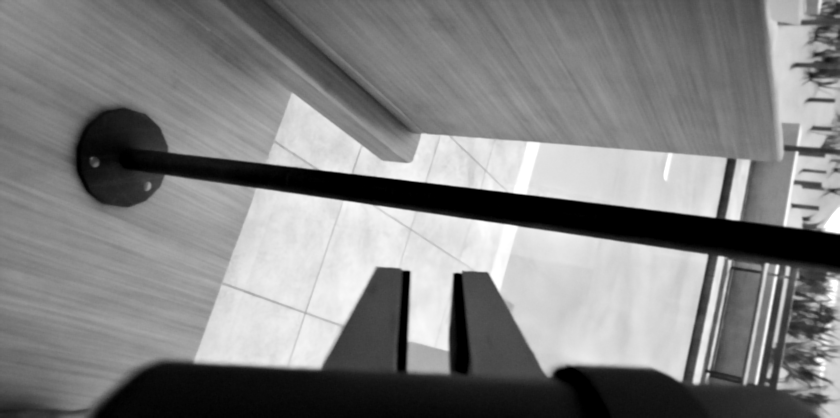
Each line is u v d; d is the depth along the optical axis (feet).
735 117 1.124
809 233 0.811
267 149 1.933
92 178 1.476
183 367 0.169
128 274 1.606
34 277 1.413
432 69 1.284
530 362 0.400
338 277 6.963
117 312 1.593
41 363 1.448
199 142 1.731
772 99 1.037
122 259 1.587
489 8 1.023
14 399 1.406
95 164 1.473
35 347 1.433
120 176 1.525
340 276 6.988
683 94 1.102
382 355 0.398
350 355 0.396
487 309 0.457
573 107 1.269
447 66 1.254
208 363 0.177
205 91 1.725
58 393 1.490
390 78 1.380
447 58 1.223
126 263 1.598
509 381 0.173
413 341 8.346
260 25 1.215
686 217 0.888
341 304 7.062
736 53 0.947
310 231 6.515
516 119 1.399
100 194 1.499
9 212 1.351
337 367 0.384
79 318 1.512
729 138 1.203
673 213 0.899
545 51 1.099
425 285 8.411
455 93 1.361
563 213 0.967
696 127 1.201
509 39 1.095
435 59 1.240
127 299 1.612
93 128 1.464
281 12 1.229
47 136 1.397
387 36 1.205
